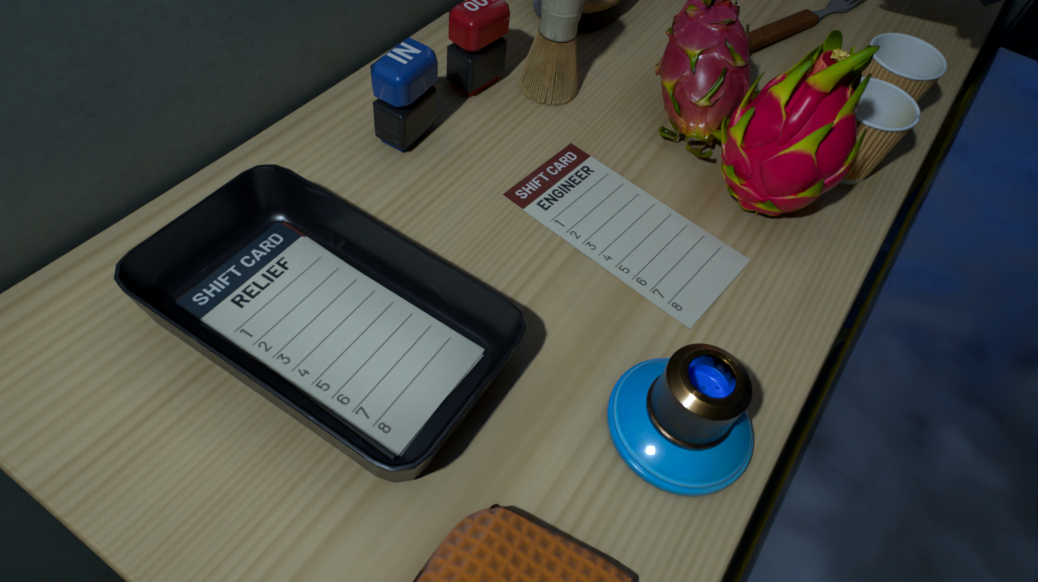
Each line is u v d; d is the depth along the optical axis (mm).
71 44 378
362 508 362
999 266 659
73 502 349
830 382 586
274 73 511
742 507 388
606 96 597
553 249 485
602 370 430
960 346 595
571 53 556
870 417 542
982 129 786
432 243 476
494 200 507
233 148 516
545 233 494
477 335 429
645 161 553
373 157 519
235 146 517
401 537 356
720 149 572
